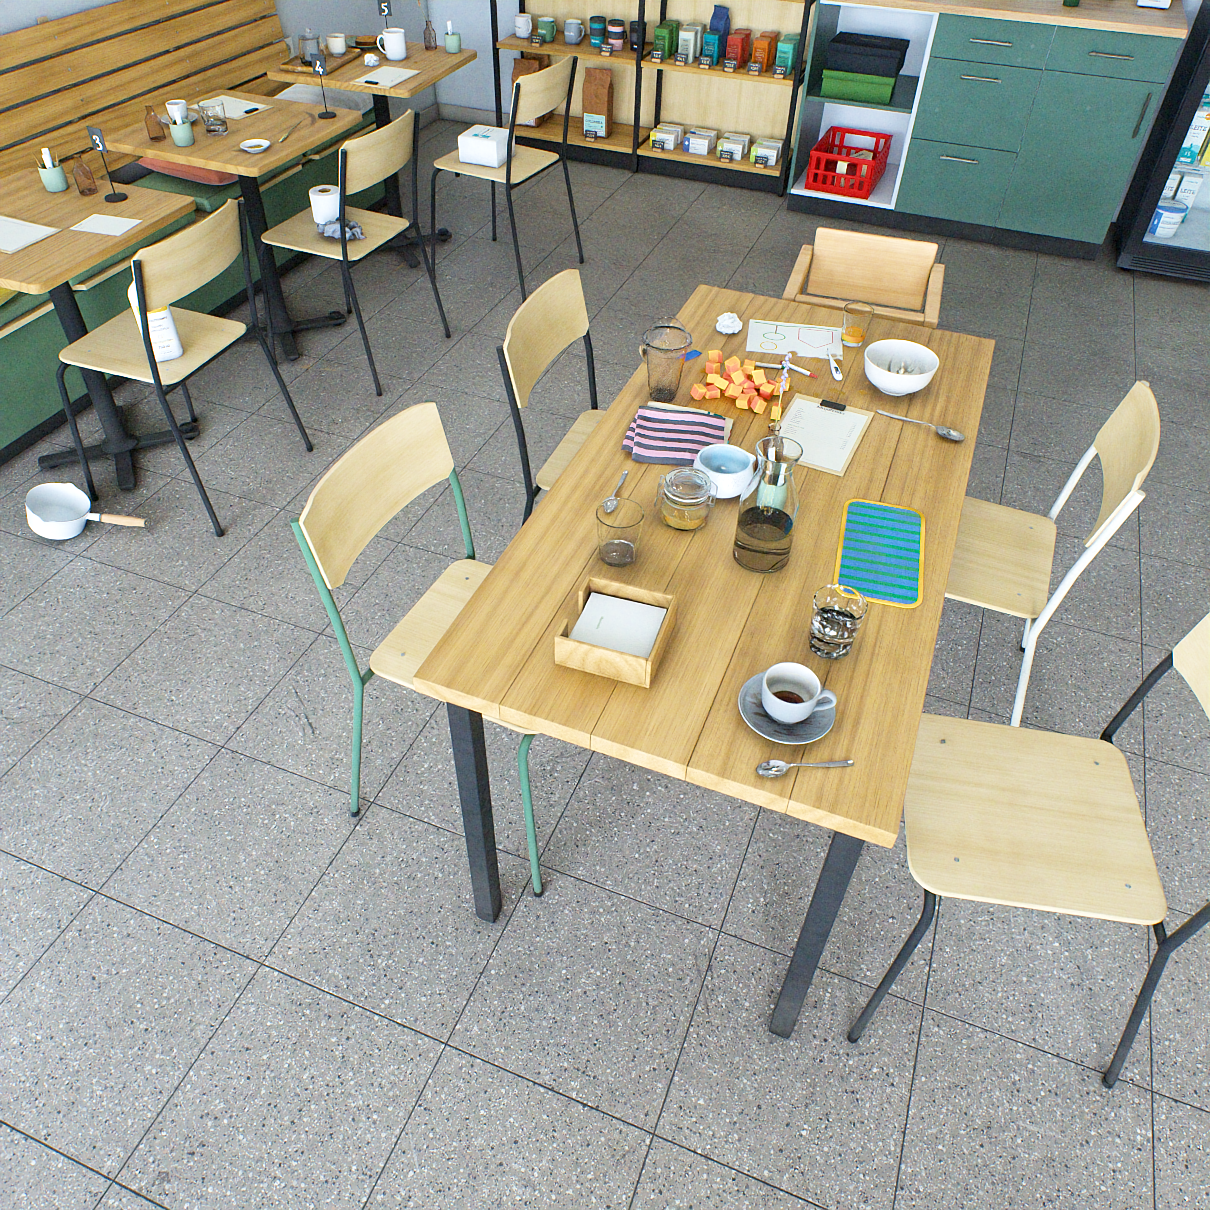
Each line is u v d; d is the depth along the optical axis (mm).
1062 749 1674
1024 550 2067
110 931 1873
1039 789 1611
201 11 3672
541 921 1905
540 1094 1670
